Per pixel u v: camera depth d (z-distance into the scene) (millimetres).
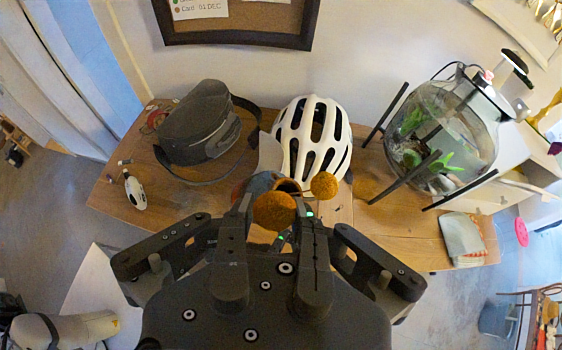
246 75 481
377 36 316
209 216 98
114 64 1052
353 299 50
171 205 391
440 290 924
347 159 368
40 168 1293
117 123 1206
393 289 58
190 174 436
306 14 292
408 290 51
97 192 391
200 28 355
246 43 366
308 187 357
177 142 348
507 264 923
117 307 377
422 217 395
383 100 461
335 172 364
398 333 804
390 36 306
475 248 303
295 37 342
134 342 331
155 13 300
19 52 329
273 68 449
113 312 364
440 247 350
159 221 369
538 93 202
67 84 702
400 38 301
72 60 666
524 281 769
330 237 95
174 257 73
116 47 387
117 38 360
